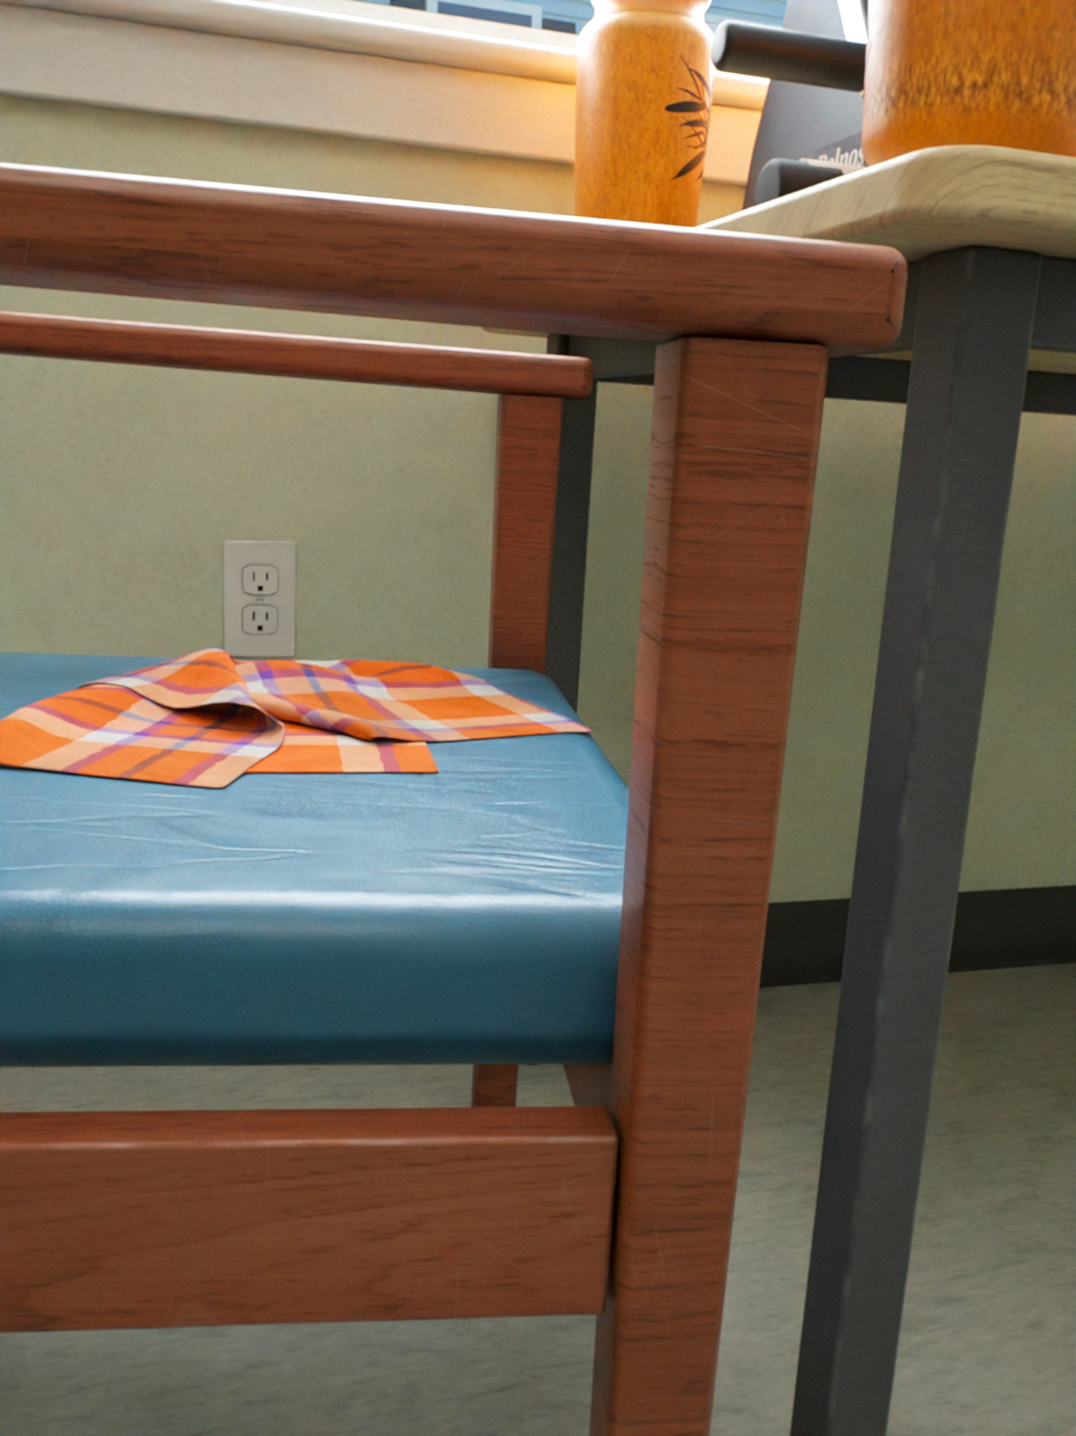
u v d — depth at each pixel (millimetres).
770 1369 880
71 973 408
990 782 1552
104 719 644
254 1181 395
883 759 641
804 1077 1297
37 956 407
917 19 566
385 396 1244
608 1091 475
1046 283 594
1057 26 550
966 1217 1071
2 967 406
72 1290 396
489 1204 407
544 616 896
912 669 616
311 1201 399
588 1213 411
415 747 636
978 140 564
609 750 1397
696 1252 411
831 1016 1442
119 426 1181
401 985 422
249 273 324
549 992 429
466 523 1295
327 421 1234
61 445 1171
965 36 555
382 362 839
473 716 715
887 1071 658
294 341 831
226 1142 393
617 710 1389
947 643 611
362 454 1250
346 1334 891
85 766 564
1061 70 556
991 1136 1203
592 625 1359
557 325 353
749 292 338
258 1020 419
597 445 1317
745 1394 856
